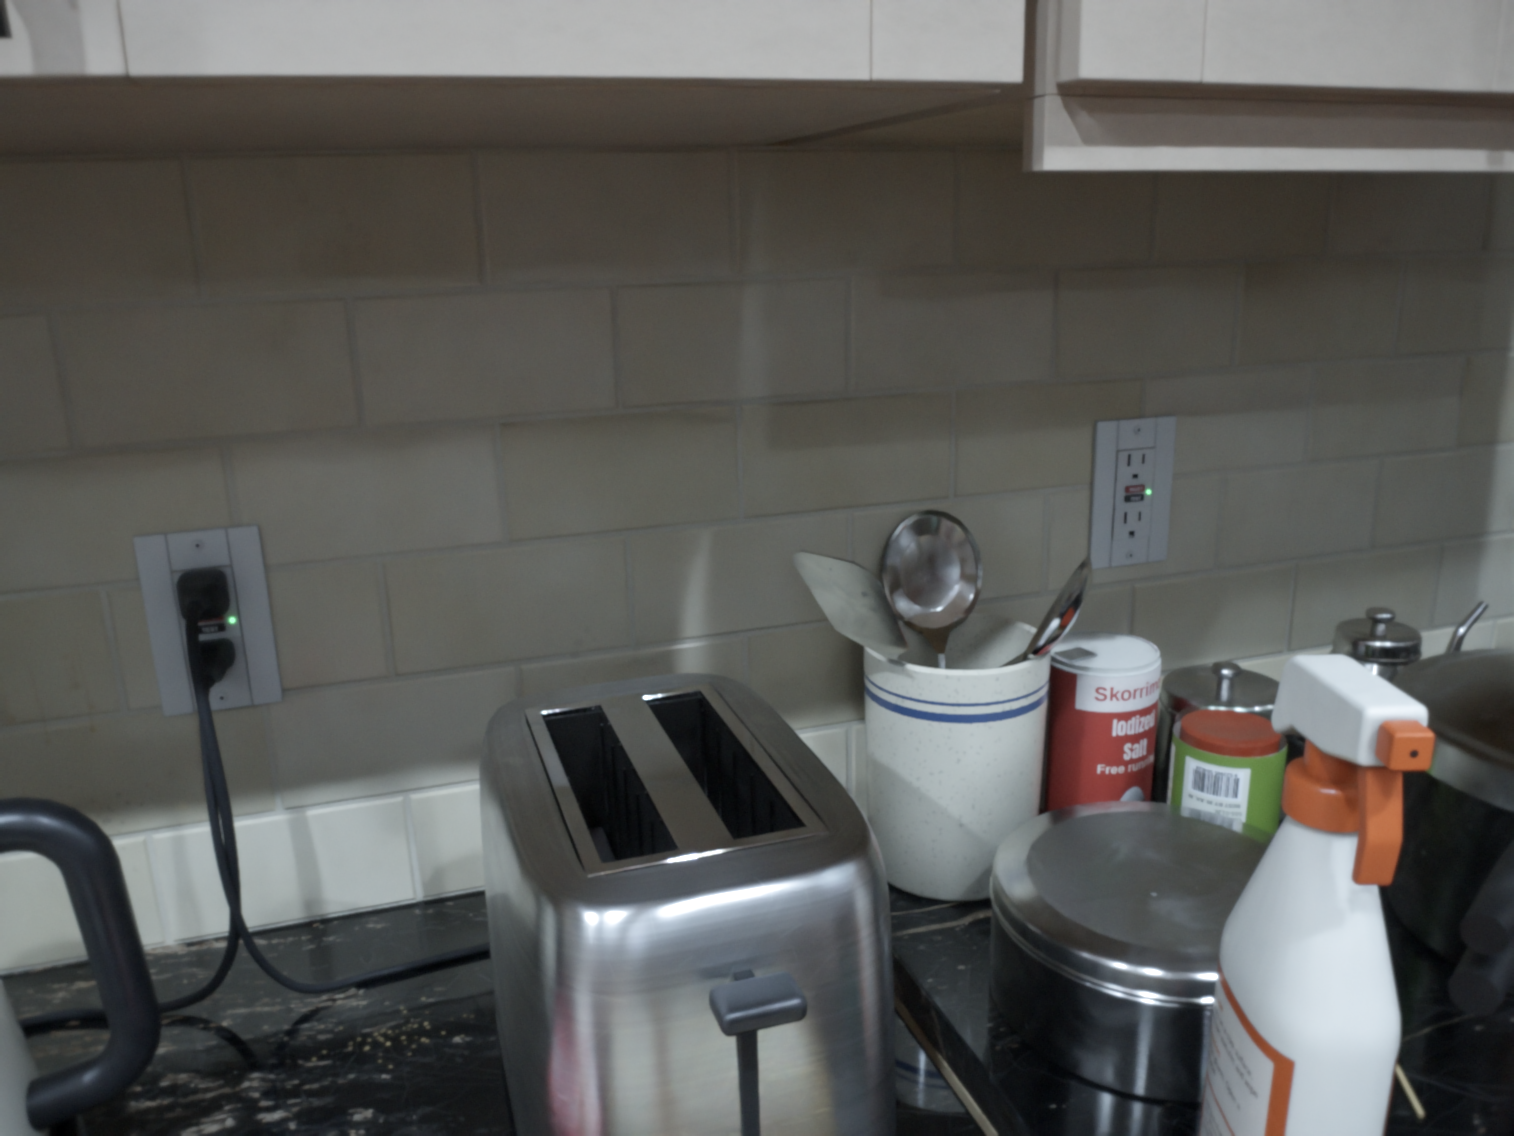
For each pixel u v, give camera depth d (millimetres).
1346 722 421
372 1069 646
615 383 762
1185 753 770
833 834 501
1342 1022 440
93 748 718
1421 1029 654
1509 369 997
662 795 537
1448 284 953
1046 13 472
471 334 726
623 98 460
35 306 649
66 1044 669
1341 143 529
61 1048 666
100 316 660
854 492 834
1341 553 991
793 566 834
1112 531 911
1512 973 525
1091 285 850
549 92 433
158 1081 638
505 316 729
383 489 733
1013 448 865
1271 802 760
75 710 709
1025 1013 649
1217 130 508
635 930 450
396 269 703
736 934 459
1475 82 520
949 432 845
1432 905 714
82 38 355
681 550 805
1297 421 940
